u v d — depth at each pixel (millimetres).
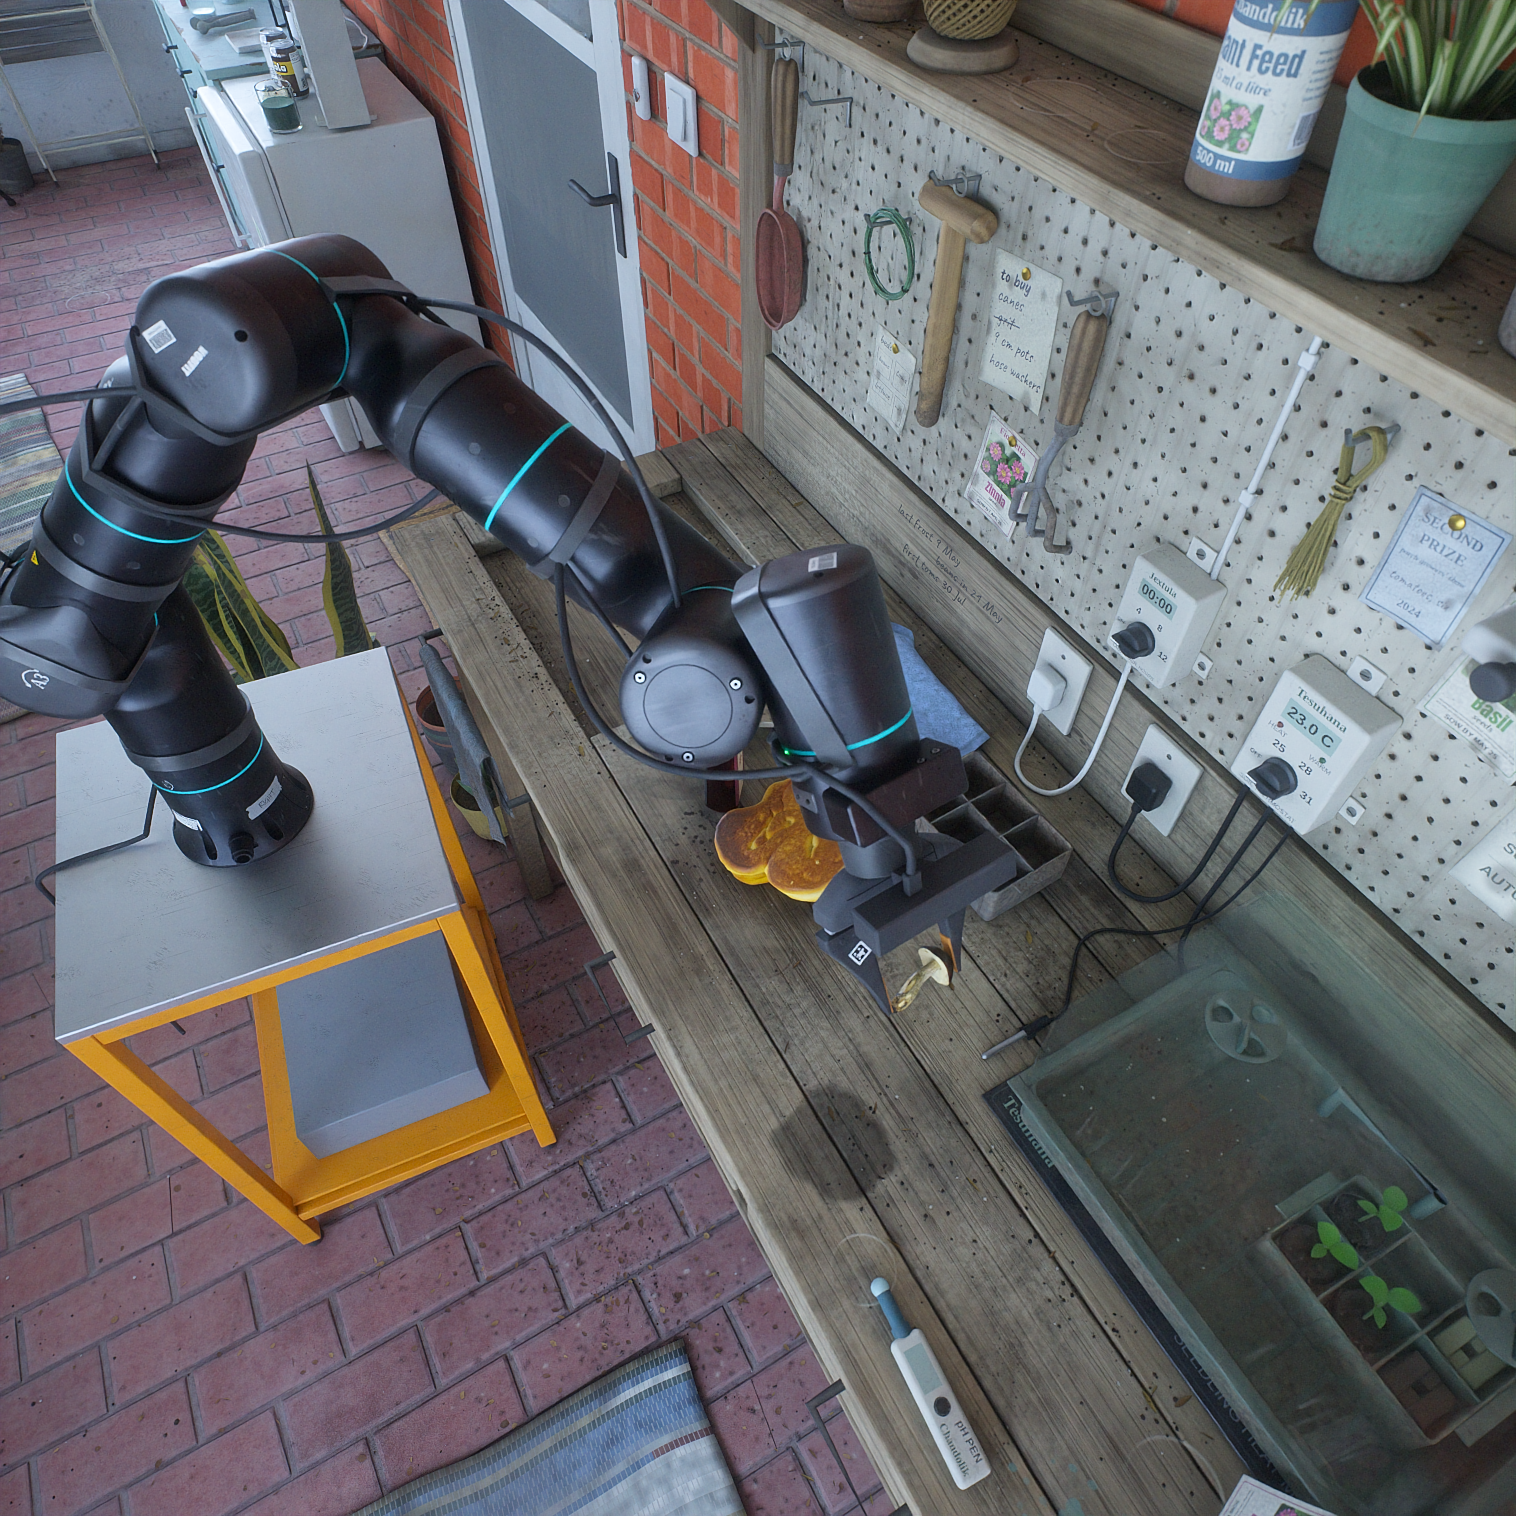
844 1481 1503
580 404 2552
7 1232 1714
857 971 791
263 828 1218
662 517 787
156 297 662
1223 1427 796
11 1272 1674
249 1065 1893
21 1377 1584
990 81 832
